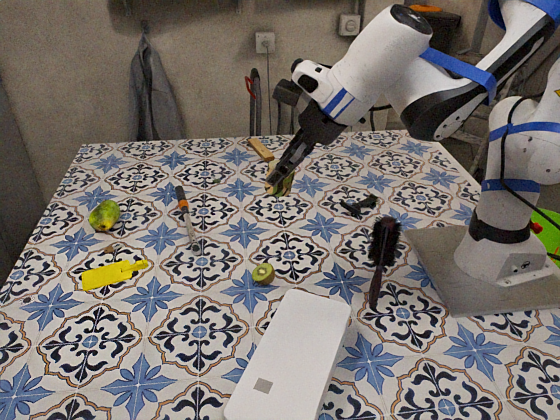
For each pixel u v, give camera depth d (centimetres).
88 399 75.7
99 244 111.0
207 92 211.1
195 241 109.9
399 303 95.2
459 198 130.5
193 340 86.5
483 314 92.2
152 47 190.3
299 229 117.0
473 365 82.2
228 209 124.5
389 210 124.9
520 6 60.6
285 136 165.1
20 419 72.4
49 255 107.2
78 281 99.8
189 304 94.4
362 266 105.0
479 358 83.5
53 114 207.3
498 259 95.2
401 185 136.4
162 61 200.2
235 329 88.9
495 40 470.8
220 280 100.6
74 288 98.0
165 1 185.8
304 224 118.9
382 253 84.4
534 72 357.7
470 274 100.4
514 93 292.4
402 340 86.9
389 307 94.2
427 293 97.8
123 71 200.6
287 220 120.4
